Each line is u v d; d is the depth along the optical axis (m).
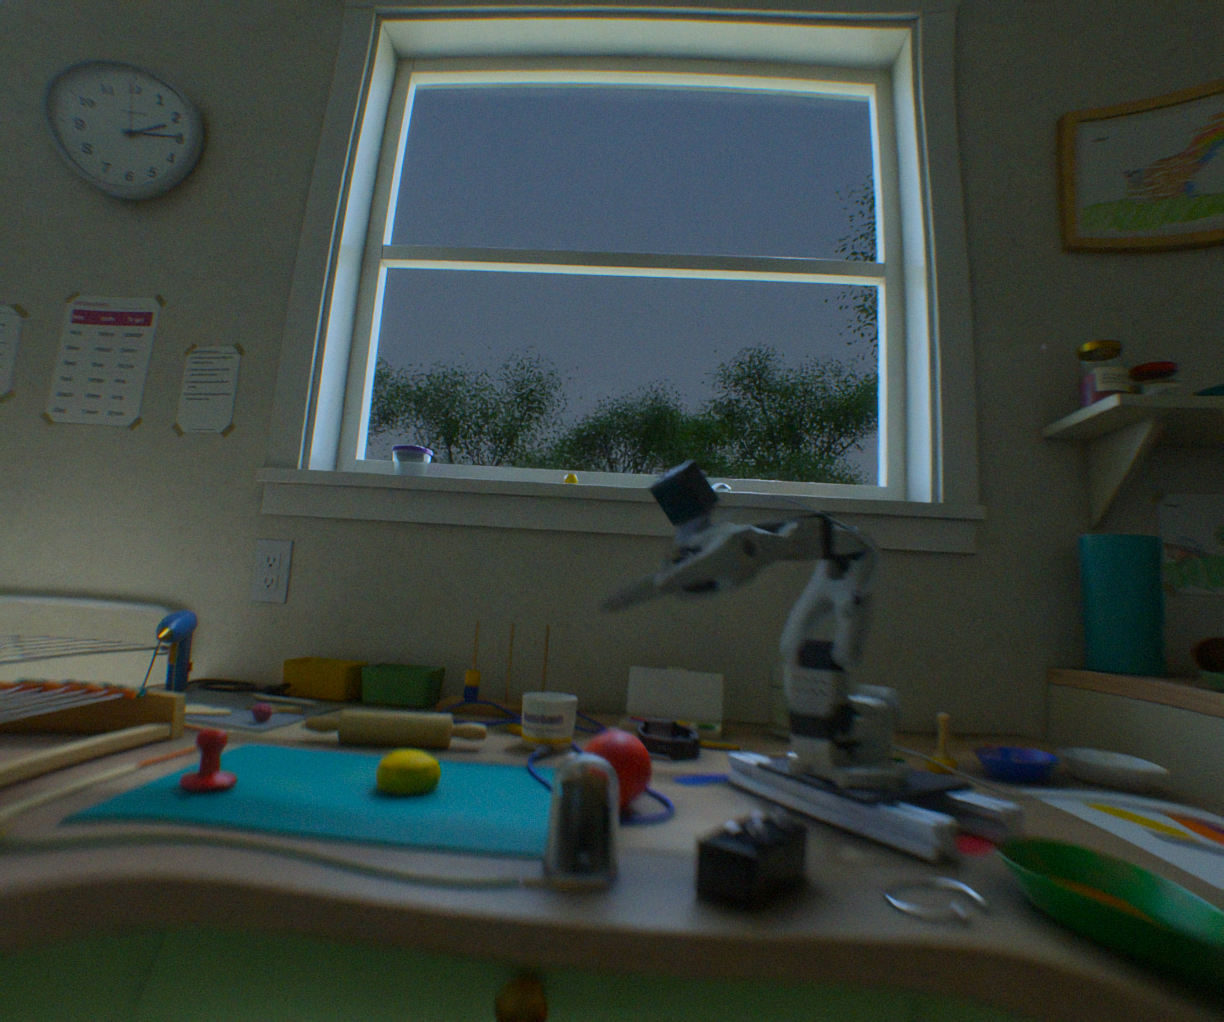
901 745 1.007
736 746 0.912
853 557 0.655
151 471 1.277
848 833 0.573
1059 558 1.180
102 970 0.433
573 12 1.395
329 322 1.310
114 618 1.236
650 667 1.182
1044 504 1.195
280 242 1.339
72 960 0.435
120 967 0.432
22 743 0.682
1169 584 1.162
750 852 0.417
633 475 1.349
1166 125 1.276
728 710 1.166
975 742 1.044
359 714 0.802
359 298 1.430
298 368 1.279
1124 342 1.234
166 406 1.297
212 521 1.256
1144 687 0.912
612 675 1.183
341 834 0.486
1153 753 0.896
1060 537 1.185
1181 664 1.142
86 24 1.429
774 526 0.553
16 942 0.394
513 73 1.512
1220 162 1.260
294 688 1.077
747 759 0.715
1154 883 0.438
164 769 0.605
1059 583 1.173
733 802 0.658
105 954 0.434
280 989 0.419
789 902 0.424
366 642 1.210
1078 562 1.177
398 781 0.594
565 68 1.499
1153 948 0.385
